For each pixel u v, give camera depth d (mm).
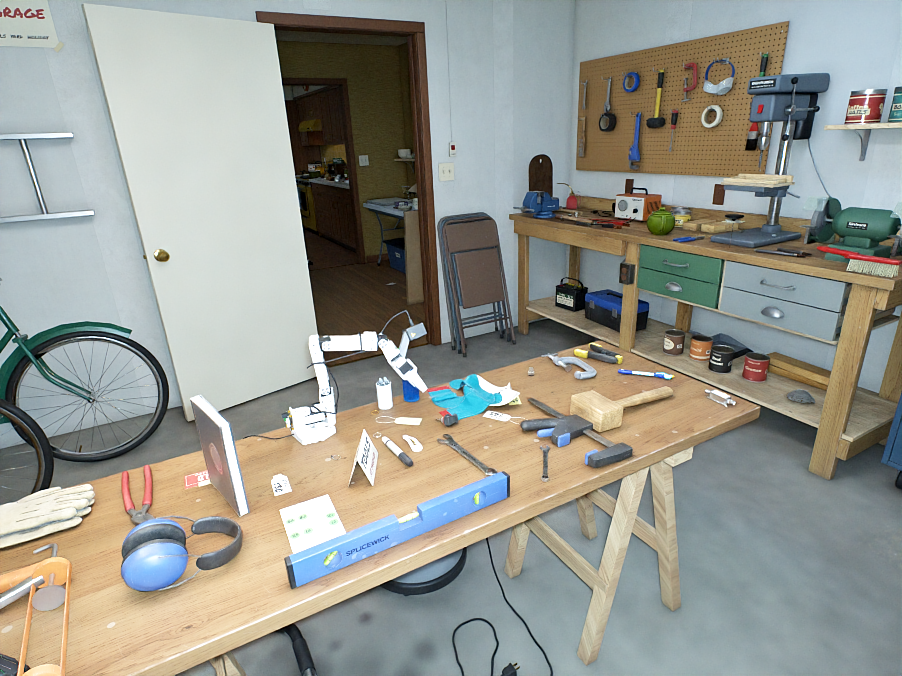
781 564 1857
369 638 1647
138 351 2636
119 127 2436
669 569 1605
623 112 3486
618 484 2313
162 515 1086
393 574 946
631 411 1410
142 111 2482
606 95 3580
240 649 1629
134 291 2890
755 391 2580
